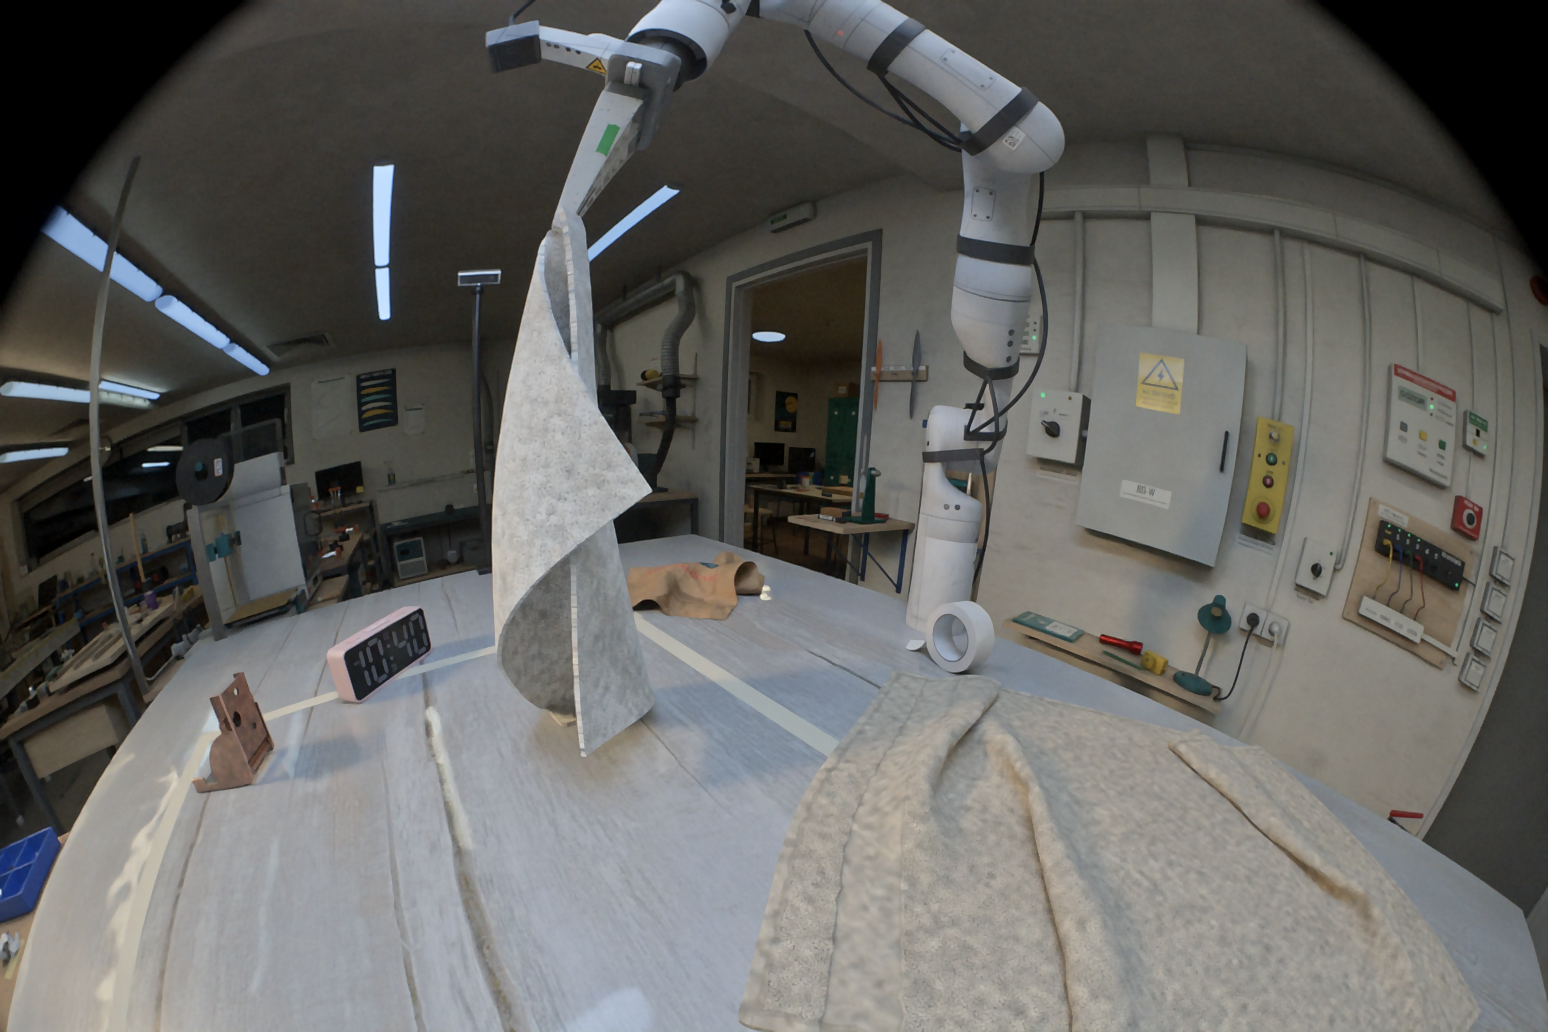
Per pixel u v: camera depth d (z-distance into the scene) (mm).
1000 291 408
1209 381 843
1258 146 387
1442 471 404
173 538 2279
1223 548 1043
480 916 259
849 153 1194
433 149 794
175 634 862
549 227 1708
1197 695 1083
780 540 5880
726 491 2743
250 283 1021
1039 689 580
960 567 676
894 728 479
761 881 310
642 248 2174
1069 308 1137
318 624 694
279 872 242
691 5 137
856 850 333
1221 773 382
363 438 3422
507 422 275
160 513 2083
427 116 608
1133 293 966
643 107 191
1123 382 1030
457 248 1675
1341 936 200
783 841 344
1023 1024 210
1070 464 1340
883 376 1737
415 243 1459
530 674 426
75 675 440
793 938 267
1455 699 505
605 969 242
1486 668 392
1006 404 541
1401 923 181
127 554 1887
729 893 300
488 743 424
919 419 1708
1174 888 283
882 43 191
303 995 172
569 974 235
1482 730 484
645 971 244
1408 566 582
